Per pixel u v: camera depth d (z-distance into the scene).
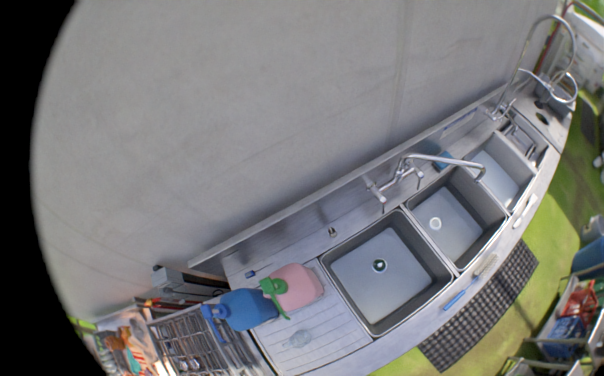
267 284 0.404
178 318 0.503
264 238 0.628
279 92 0.415
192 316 0.575
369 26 0.409
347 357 0.524
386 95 0.635
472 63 0.776
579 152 2.083
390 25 0.432
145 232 0.394
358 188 0.750
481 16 0.552
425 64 0.610
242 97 0.370
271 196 0.673
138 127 0.245
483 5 0.505
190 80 0.274
